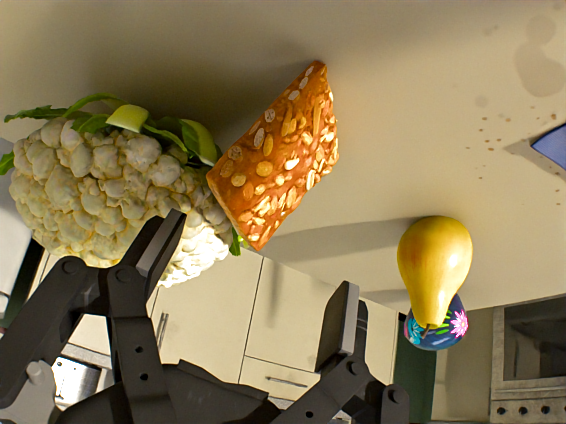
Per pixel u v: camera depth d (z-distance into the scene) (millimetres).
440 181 321
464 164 295
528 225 353
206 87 272
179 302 1559
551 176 284
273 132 224
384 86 244
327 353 160
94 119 226
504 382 1956
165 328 1454
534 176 289
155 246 156
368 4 195
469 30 194
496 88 225
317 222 423
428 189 334
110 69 268
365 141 295
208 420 116
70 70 273
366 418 147
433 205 354
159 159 235
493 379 2017
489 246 404
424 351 3256
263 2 205
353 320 164
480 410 2129
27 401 104
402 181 331
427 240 341
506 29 187
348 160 319
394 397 141
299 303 1898
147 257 151
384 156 306
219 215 267
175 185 243
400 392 143
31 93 303
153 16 223
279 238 475
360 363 149
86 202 224
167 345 1479
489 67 212
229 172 210
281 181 254
